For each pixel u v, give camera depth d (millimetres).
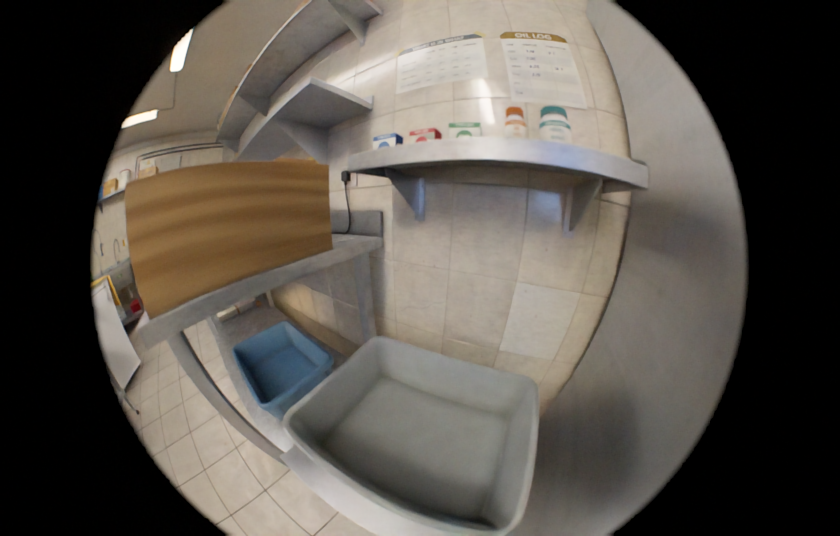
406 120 479
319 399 346
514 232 451
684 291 88
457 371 464
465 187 474
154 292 92
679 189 86
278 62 461
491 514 136
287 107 364
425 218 553
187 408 347
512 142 234
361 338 885
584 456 168
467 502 192
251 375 642
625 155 239
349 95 403
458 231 520
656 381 99
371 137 547
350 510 161
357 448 326
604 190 296
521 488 142
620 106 186
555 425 374
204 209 170
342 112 490
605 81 174
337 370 416
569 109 276
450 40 314
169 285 121
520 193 415
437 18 280
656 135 102
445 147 283
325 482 217
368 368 520
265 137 518
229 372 606
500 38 254
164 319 104
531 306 481
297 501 258
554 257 418
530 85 294
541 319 475
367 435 368
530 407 313
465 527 92
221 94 796
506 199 436
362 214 625
